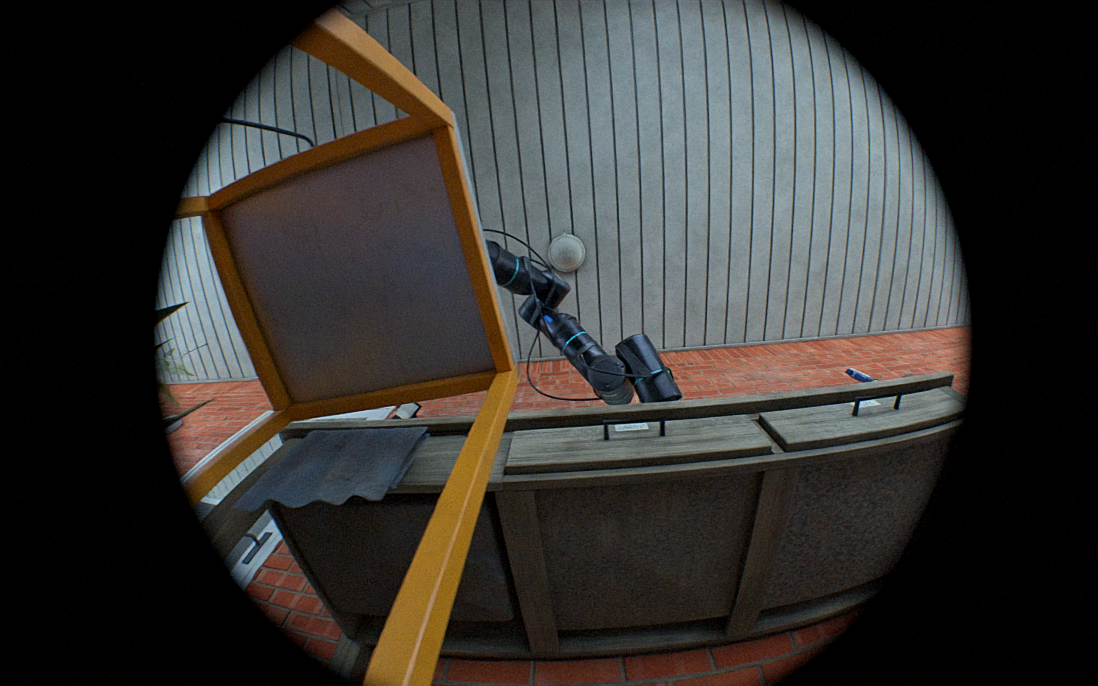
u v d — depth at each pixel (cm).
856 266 238.1
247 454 49.0
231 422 201.4
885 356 215.7
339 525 61.5
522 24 193.6
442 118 41.7
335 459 55.6
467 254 49.9
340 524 61.4
